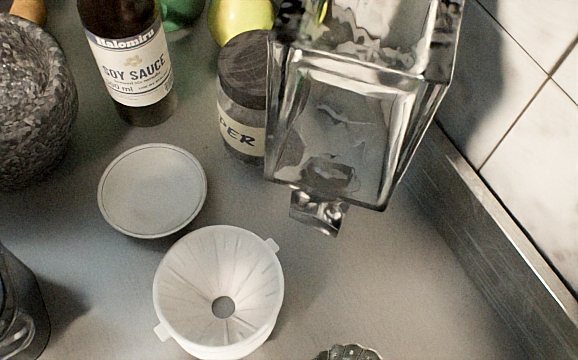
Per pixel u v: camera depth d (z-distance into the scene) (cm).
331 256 48.8
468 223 45.1
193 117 55.6
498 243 42.3
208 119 55.6
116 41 43.2
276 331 45.2
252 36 46.1
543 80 35.0
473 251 46.1
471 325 46.3
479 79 40.4
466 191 43.4
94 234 48.6
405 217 51.2
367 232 50.2
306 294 46.9
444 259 49.2
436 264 48.9
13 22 47.1
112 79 47.9
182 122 55.3
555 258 40.7
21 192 50.3
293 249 48.9
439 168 45.7
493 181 43.9
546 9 32.4
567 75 32.9
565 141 35.2
